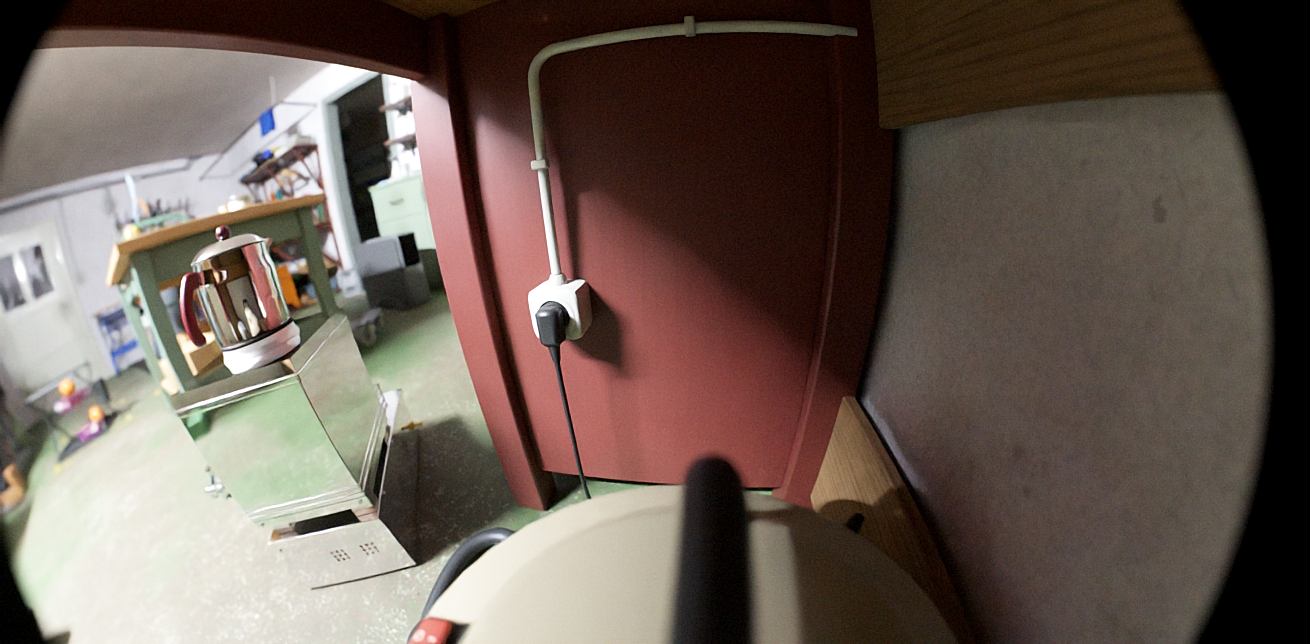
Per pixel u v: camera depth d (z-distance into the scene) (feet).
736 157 1.064
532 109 1.047
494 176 1.255
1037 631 0.254
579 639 0.305
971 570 0.509
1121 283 0.224
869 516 0.928
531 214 1.296
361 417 1.556
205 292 0.851
